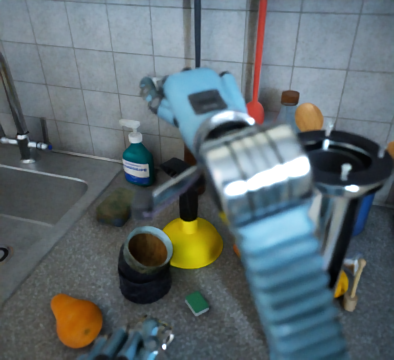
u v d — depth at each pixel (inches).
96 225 34.05
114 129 40.49
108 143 41.77
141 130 39.45
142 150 36.99
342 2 28.03
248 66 32.49
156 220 34.37
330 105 32.10
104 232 33.27
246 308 26.68
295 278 12.01
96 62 36.92
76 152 43.96
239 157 10.89
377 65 29.47
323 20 28.99
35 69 39.61
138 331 18.74
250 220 11.61
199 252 29.57
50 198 42.45
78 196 40.99
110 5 33.53
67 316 23.55
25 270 29.83
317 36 29.67
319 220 16.97
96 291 28.17
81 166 41.88
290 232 11.58
